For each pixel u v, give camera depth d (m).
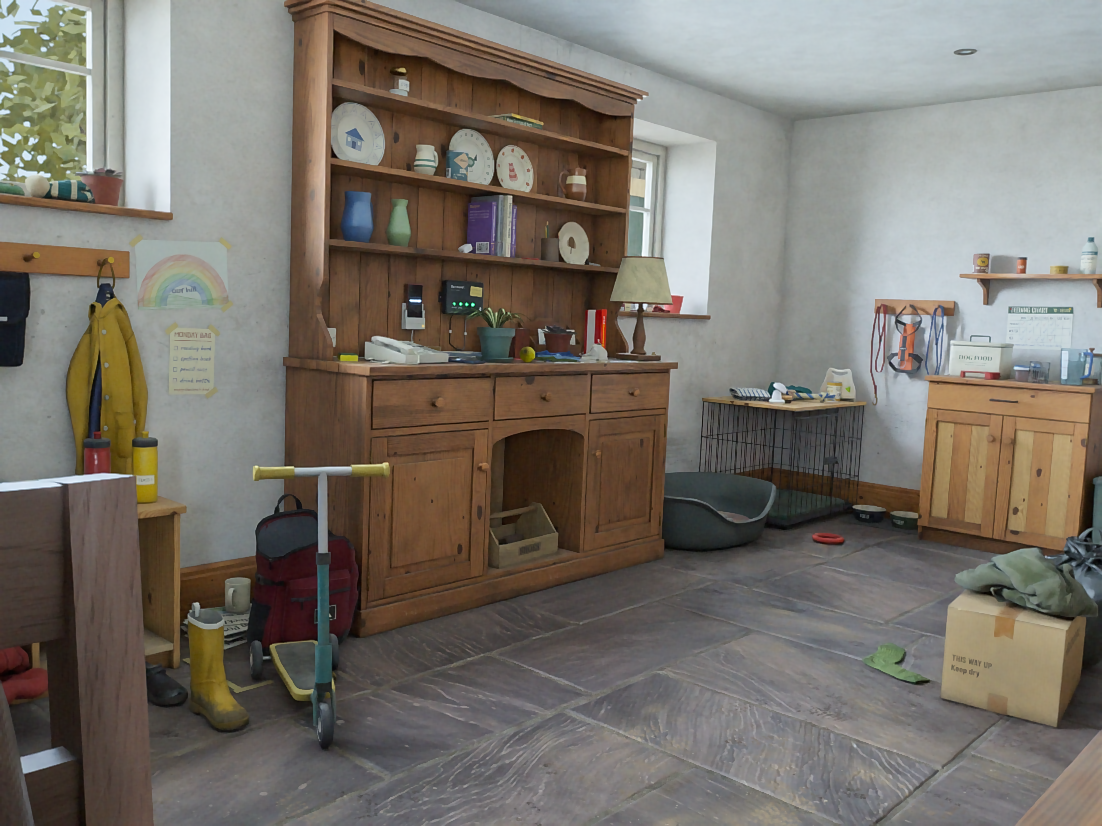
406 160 3.550
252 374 3.215
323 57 3.072
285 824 1.940
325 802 2.032
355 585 2.997
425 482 3.191
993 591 2.758
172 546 2.692
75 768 0.470
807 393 5.162
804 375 5.630
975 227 4.942
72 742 0.475
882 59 4.247
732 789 2.162
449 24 3.683
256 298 3.199
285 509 3.317
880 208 5.278
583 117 4.234
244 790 2.067
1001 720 2.616
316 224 3.137
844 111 5.306
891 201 5.235
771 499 4.643
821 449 5.576
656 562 4.139
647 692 2.701
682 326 4.999
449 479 3.268
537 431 3.937
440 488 3.242
